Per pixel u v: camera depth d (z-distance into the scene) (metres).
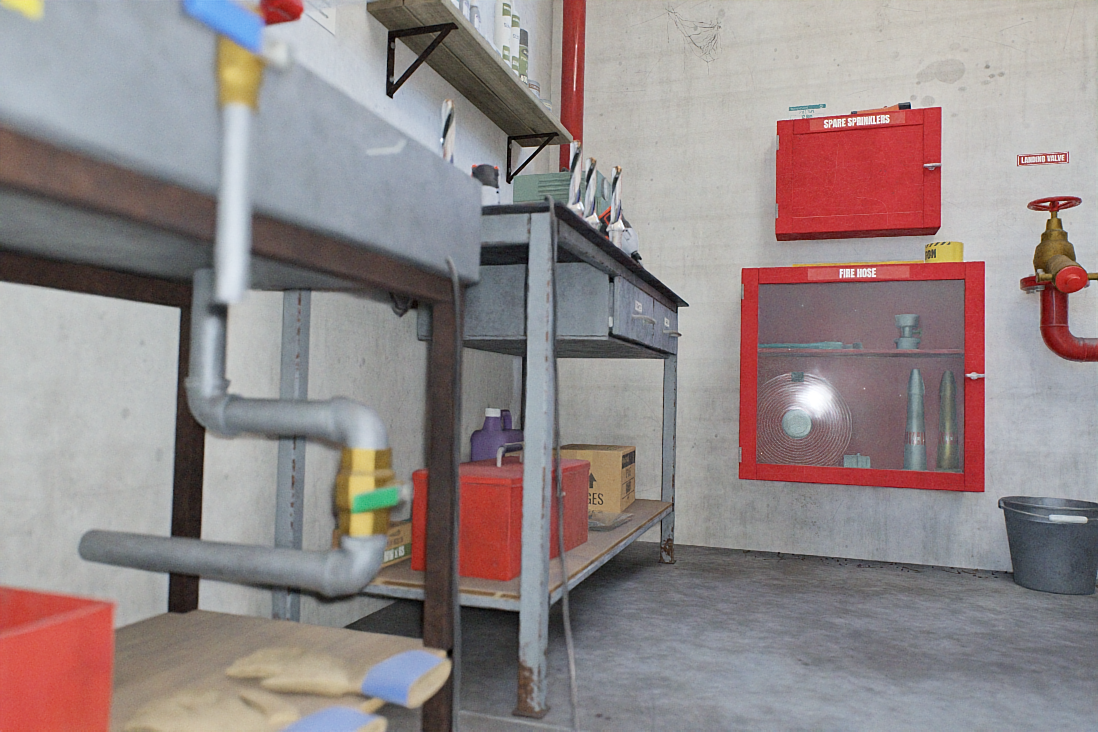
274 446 1.569
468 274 1.130
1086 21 2.597
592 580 2.326
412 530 1.510
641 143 3.064
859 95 2.814
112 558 1.129
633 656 1.649
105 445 1.193
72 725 0.697
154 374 1.280
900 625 1.929
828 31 2.858
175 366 1.322
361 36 1.855
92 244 0.929
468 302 1.940
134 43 0.571
